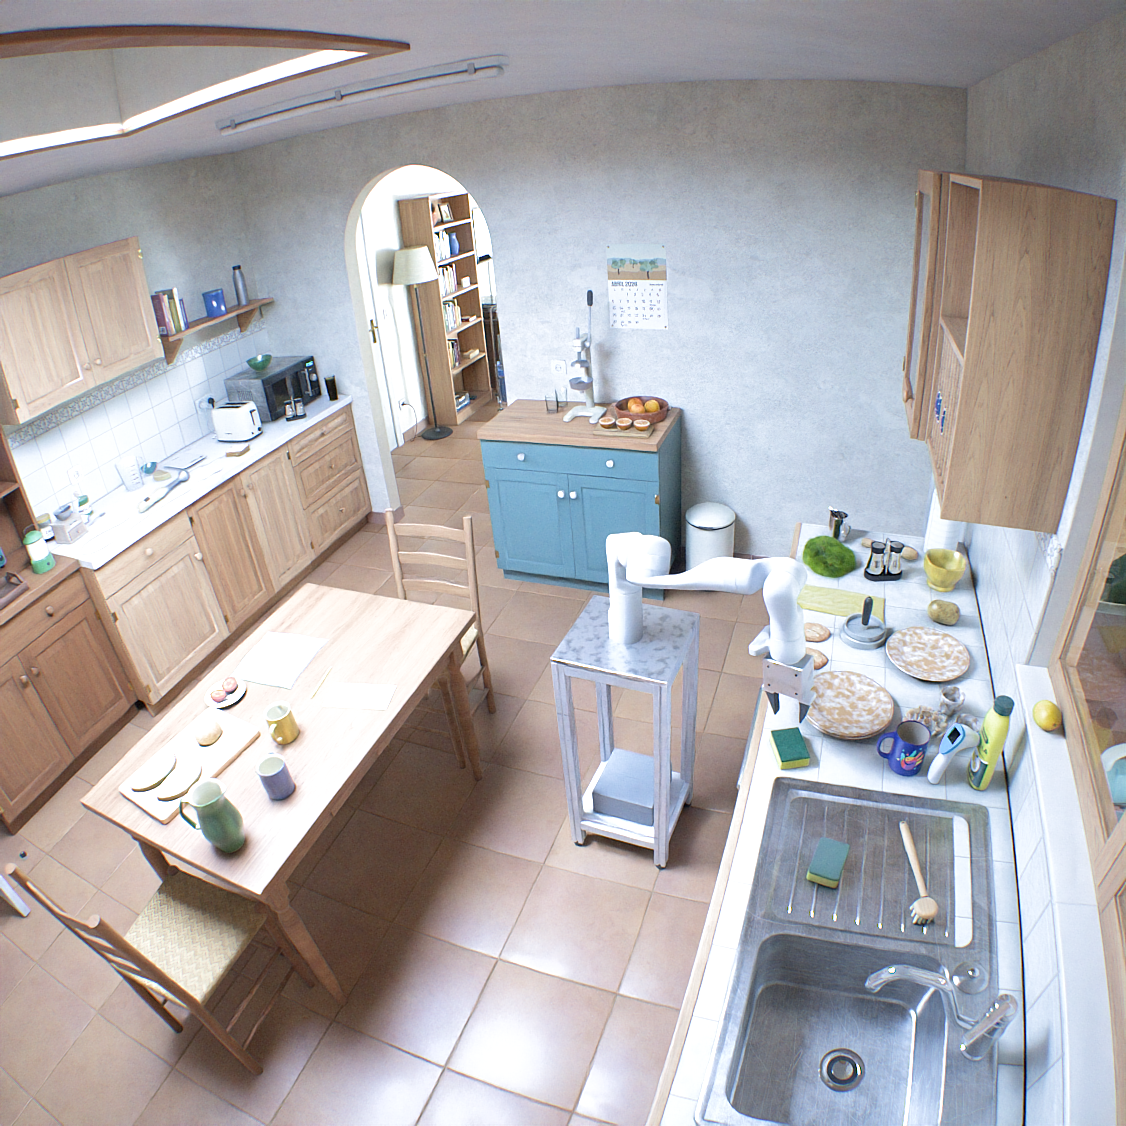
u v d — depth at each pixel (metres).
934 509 2.232
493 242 3.540
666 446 3.456
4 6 0.540
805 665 1.458
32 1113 1.501
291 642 2.371
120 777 1.831
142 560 2.987
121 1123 1.548
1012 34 1.265
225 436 3.759
